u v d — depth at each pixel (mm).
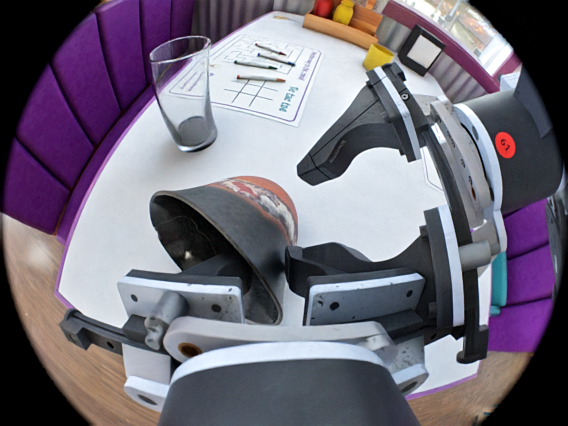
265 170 256
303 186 258
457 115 59
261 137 273
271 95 309
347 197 265
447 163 71
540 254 274
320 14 429
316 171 120
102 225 191
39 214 285
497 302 393
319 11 419
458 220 60
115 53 339
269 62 351
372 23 438
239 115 282
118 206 203
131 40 364
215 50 348
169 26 491
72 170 410
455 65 507
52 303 569
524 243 370
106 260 179
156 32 450
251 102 295
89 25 156
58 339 500
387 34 538
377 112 92
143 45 447
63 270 154
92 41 212
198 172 239
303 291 106
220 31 687
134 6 247
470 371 200
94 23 167
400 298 59
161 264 195
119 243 190
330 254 97
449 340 219
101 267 174
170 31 530
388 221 265
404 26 469
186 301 51
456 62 482
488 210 56
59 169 341
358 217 258
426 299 60
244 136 269
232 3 532
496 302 398
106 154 511
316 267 98
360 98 101
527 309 269
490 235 53
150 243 199
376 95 93
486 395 759
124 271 181
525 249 361
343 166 122
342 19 427
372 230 255
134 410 512
